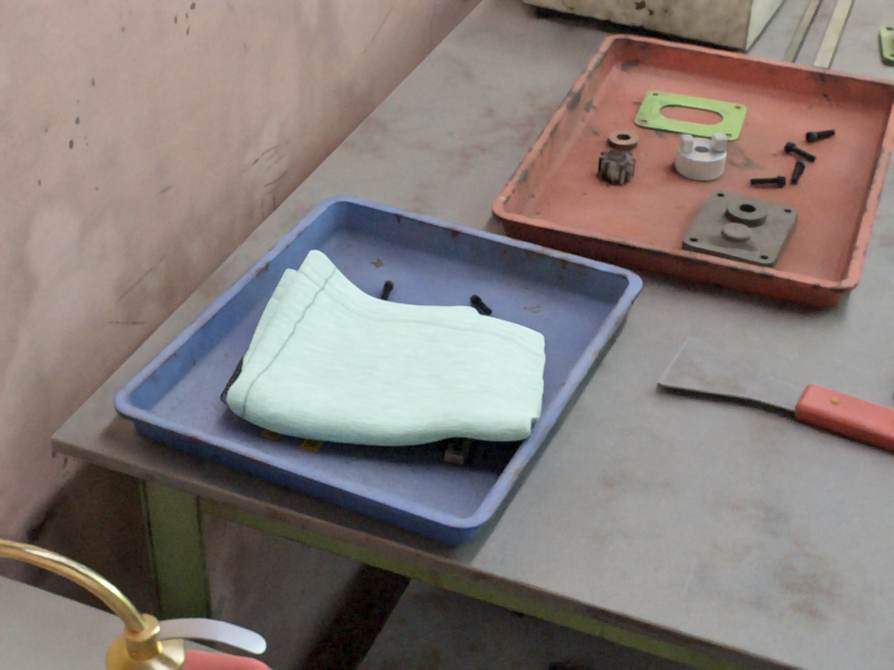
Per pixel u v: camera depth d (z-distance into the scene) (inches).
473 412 34.73
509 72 53.32
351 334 38.40
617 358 39.40
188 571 38.91
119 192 38.70
